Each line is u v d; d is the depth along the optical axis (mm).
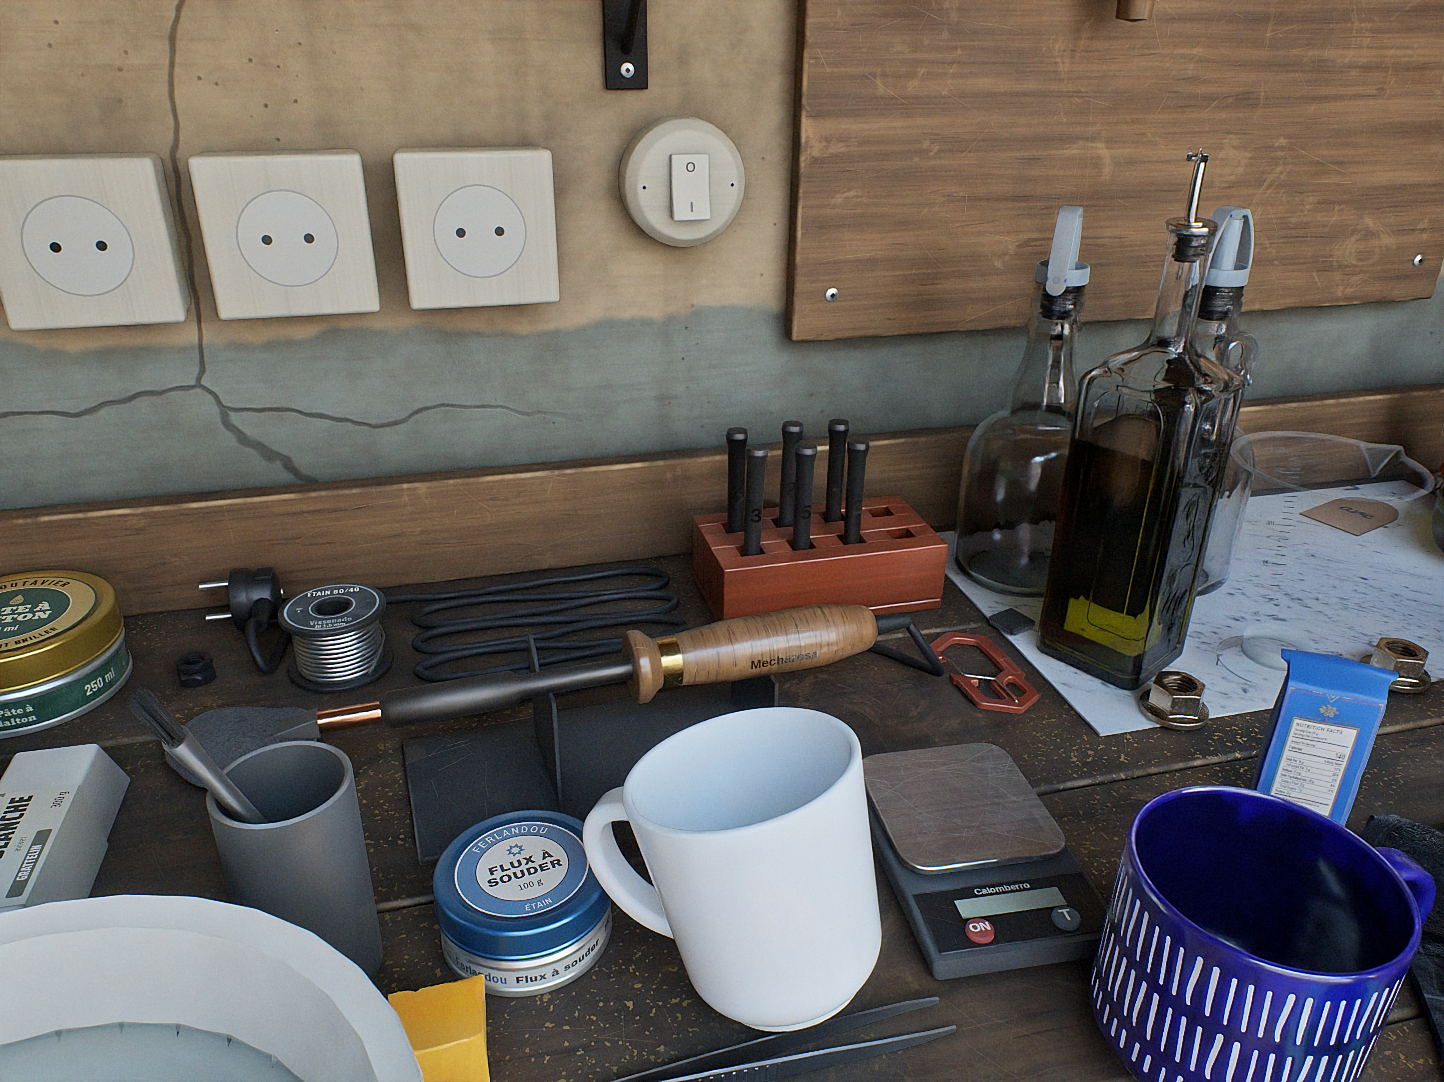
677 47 622
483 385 678
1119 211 718
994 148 677
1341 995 324
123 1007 352
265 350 636
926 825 471
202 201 564
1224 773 537
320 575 678
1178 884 417
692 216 629
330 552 673
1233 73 697
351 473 681
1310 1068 338
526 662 609
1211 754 550
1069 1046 396
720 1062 383
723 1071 374
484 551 699
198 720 527
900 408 761
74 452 634
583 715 567
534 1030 400
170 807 507
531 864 429
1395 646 611
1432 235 790
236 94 577
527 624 652
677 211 626
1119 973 372
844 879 367
